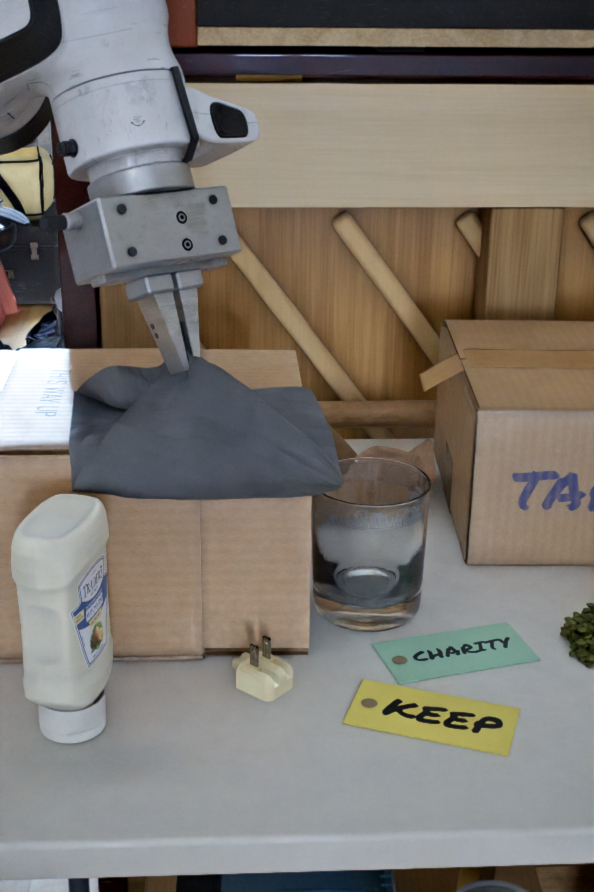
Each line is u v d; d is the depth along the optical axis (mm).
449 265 1261
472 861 695
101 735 767
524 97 1145
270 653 816
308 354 1272
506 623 894
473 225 1228
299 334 1262
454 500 1035
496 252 1201
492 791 721
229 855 685
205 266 819
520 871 1288
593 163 1172
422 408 1268
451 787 724
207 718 785
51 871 682
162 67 772
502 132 1157
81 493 790
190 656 845
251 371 915
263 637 814
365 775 734
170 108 772
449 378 1074
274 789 721
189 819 696
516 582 954
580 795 719
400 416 1266
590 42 1110
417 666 840
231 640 837
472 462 944
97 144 763
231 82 1130
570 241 1258
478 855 694
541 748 760
